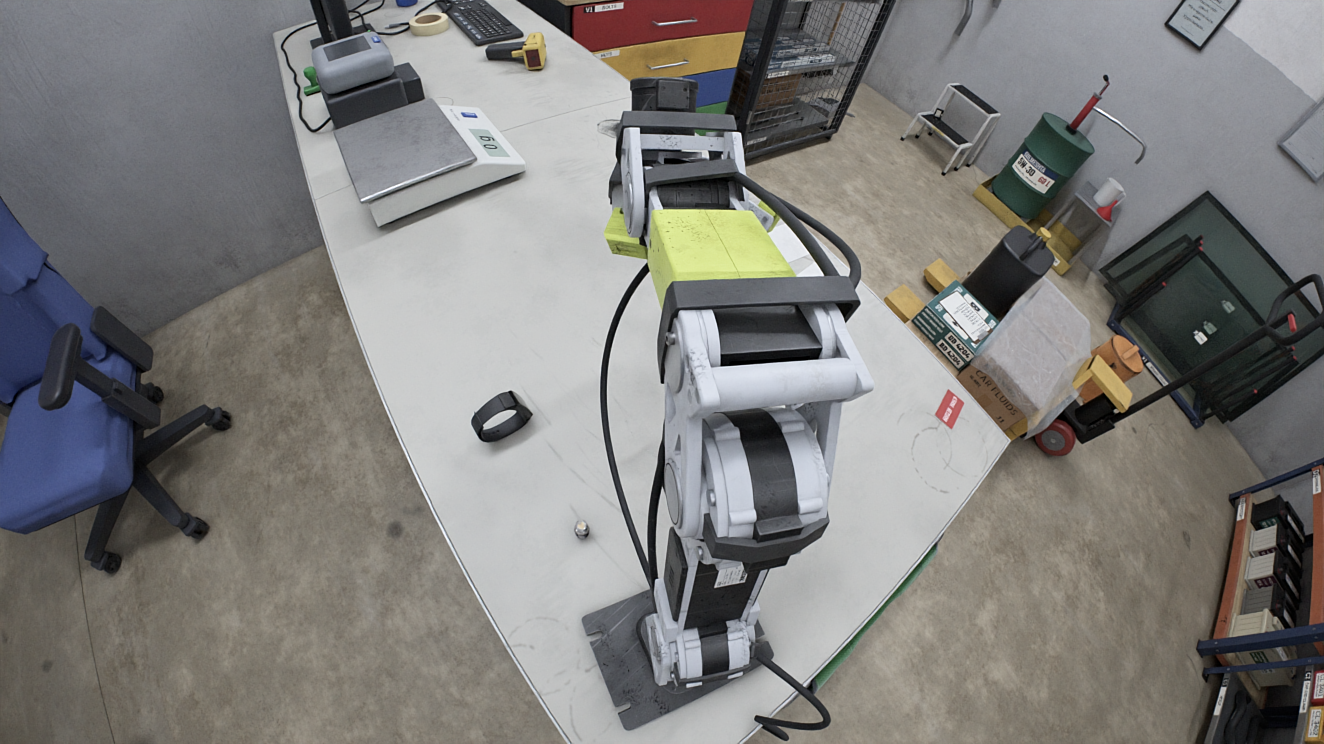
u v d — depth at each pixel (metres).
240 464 1.262
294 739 0.917
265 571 1.124
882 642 1.289
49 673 0.771
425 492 0.504
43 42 0.614
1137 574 1.492
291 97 0.875
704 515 0.210
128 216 1.099
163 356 1.386
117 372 0.923
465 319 0.629
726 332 0.201
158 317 1.411
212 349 1.441
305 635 1.064
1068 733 1.152
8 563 0.871
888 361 0.698
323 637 1.073
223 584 1.073
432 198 0.706
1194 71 1.556
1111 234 2.364
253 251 1.552
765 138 2.409
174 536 1.099
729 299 0.198
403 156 0.679
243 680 0.958
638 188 0.288
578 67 1.042
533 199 0.770
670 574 0.304
